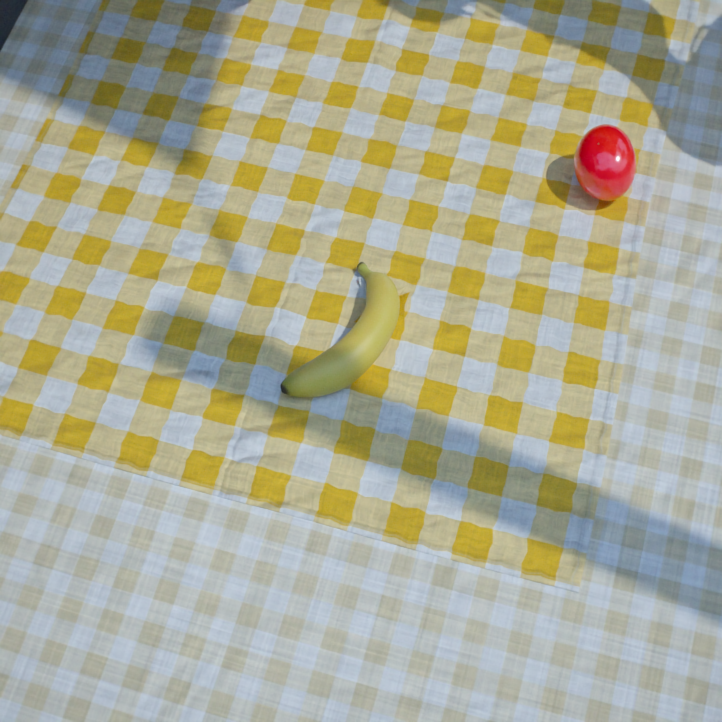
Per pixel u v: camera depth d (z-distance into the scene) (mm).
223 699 1626
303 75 2093
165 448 1789
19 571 1711
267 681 1635
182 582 1699
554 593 1680
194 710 1620
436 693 1623
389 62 2100
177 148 2030
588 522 1724
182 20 2156
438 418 1801
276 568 1706
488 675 1632
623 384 1820
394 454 1777
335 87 2080
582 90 2066
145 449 1789
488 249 1928
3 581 1705
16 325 1887
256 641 1660
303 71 2097
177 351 1860
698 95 2058
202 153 2025
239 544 1722
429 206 1967
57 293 1911
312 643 1657
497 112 2048
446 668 1638
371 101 2064
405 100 2064
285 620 1672
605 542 1711
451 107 2055
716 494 1738
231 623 1672
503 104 2056
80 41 2142
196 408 1817
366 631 1663
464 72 2088
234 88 2084
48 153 2033
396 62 2101
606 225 1944
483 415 1801
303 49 2119
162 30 2147
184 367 1848
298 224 1957
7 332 1882
